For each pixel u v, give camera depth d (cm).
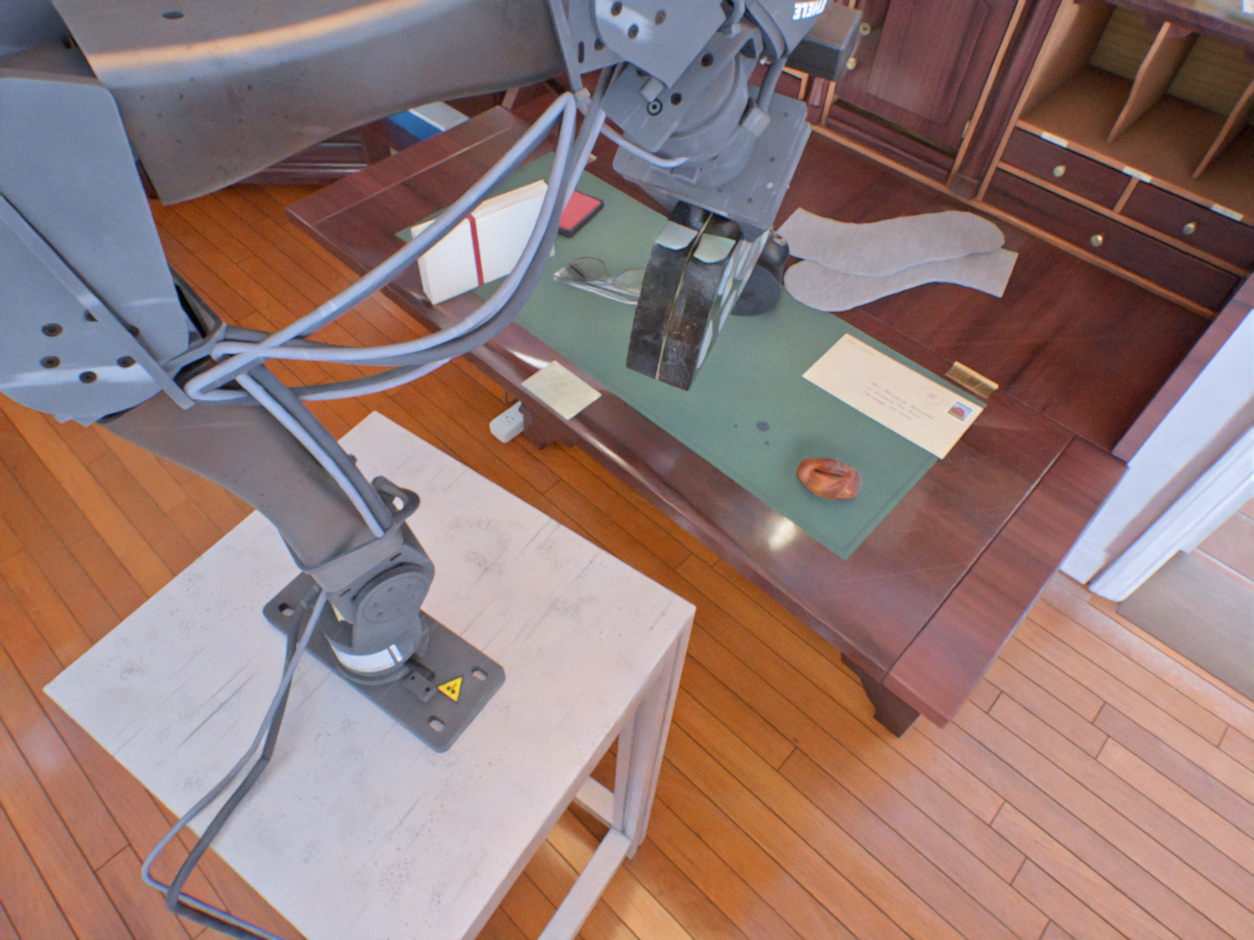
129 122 25.2
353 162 216.2
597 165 108.2
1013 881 126.0
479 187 32.9
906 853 128.0
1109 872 127.2
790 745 137.9
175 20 26.3
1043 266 98.0
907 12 96.9
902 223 101.2
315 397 37.8
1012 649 150.1
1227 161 91.4
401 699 58.2
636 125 39.7
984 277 95.7
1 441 172.4
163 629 62.0
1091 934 121.8
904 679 65.1
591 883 111.5
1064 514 75.5
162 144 26.2
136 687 59.2
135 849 124.9
